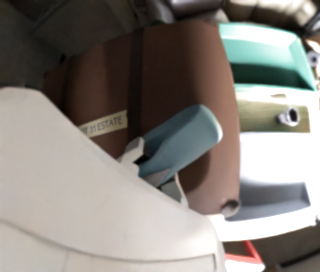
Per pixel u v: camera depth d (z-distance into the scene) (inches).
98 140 7.42
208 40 6.03
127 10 43.62
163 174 3.47
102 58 7.84
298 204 7.40
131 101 6.94
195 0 22.49
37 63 47.48
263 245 32.55
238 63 10.69
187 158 3.54
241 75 10.60
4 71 29.12
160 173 3.50
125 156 2.70
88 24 37.44
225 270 2.36
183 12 26.54
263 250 32.05
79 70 8.41
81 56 8.55
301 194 7.88
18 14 23.50
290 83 8.96
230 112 5.65
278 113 9.53
